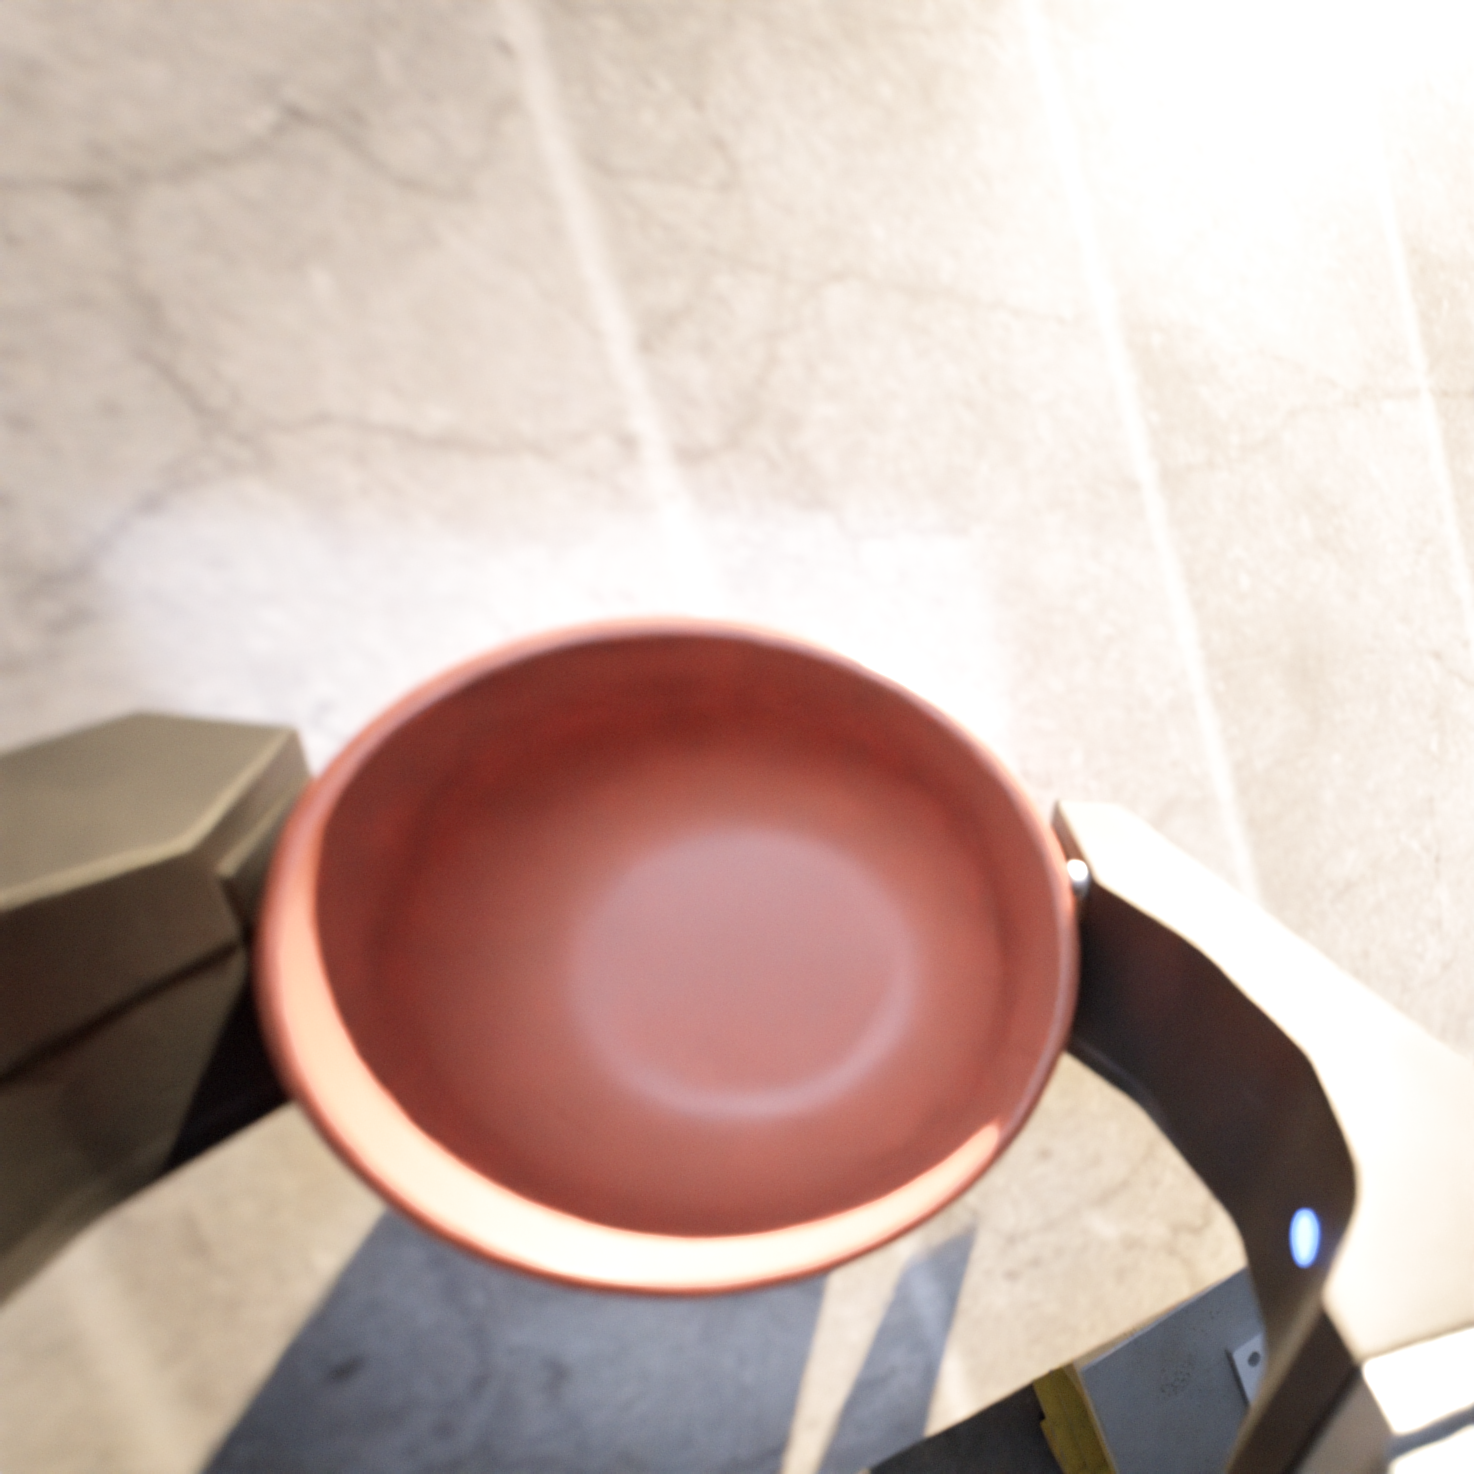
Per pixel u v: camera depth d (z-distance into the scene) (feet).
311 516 0.284
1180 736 0.450
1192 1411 1.605
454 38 0.304
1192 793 0.453
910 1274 0.378
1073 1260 0.417
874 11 0.376
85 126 0.260
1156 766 0.443
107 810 0.186
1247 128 0.476
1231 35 0.471
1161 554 0.446
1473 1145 0.243
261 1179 0.277
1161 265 0.448
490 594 0.308
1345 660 0.507
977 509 0.397
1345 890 0.505
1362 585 0.514
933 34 0.389
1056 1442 2.652
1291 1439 0.196
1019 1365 0.402
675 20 0.338
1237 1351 1.620
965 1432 2.868
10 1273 0.176
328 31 0.288
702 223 0.342
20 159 0.254
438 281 0.301
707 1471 0.338
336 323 0.288
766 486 0.353
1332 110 0.507
